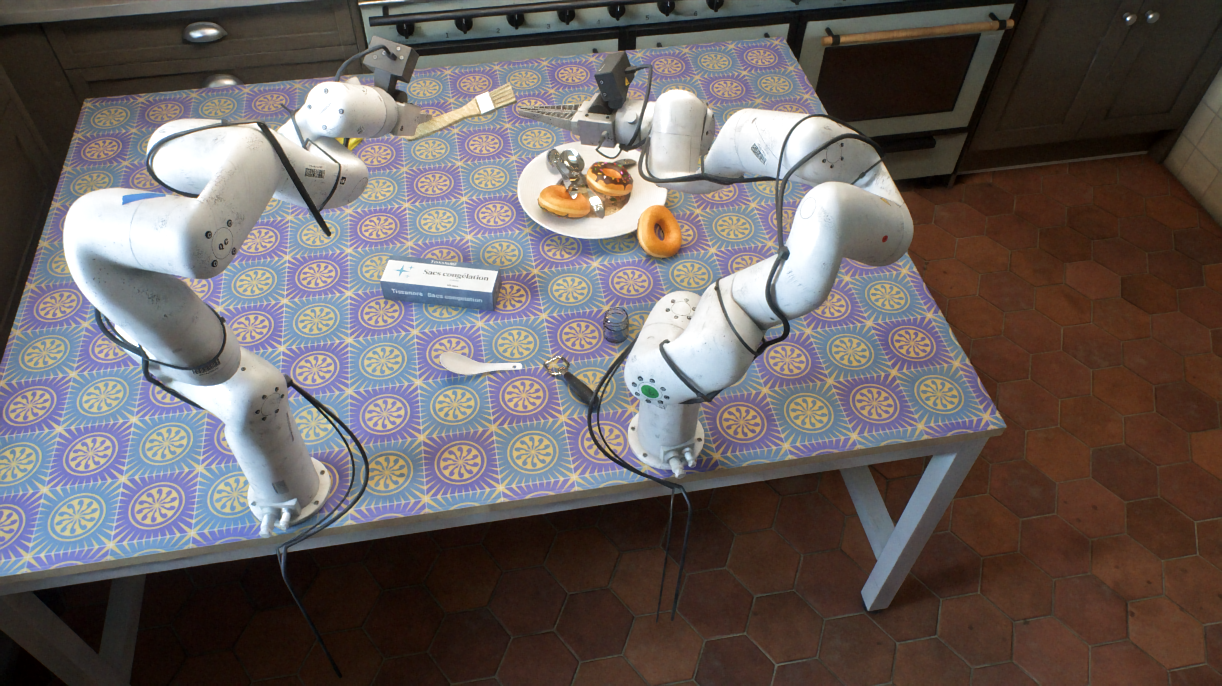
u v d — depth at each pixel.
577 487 1.436
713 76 2.181
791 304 1.113
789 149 1.122
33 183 2.219
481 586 2.130
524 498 1.424
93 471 1.447
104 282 0.972
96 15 2.093
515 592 2.121
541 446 1.486
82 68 2.225
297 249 1.780
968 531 2.236
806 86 2.158
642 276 1.741
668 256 1.756
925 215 2.992
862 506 2.031
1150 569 2.175
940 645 2.049
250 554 1.424
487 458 1.470
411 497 1.422
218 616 2.076
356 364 1.594
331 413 1.276
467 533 2.220
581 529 2.229
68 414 1.518
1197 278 2.815
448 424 1.513
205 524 1.387
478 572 2.153
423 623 2.070
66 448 1.474
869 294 1.716
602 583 2.138
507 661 2.015
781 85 2.159
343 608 2.091
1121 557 2.195
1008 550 2.203
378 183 1.912
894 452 1.540
